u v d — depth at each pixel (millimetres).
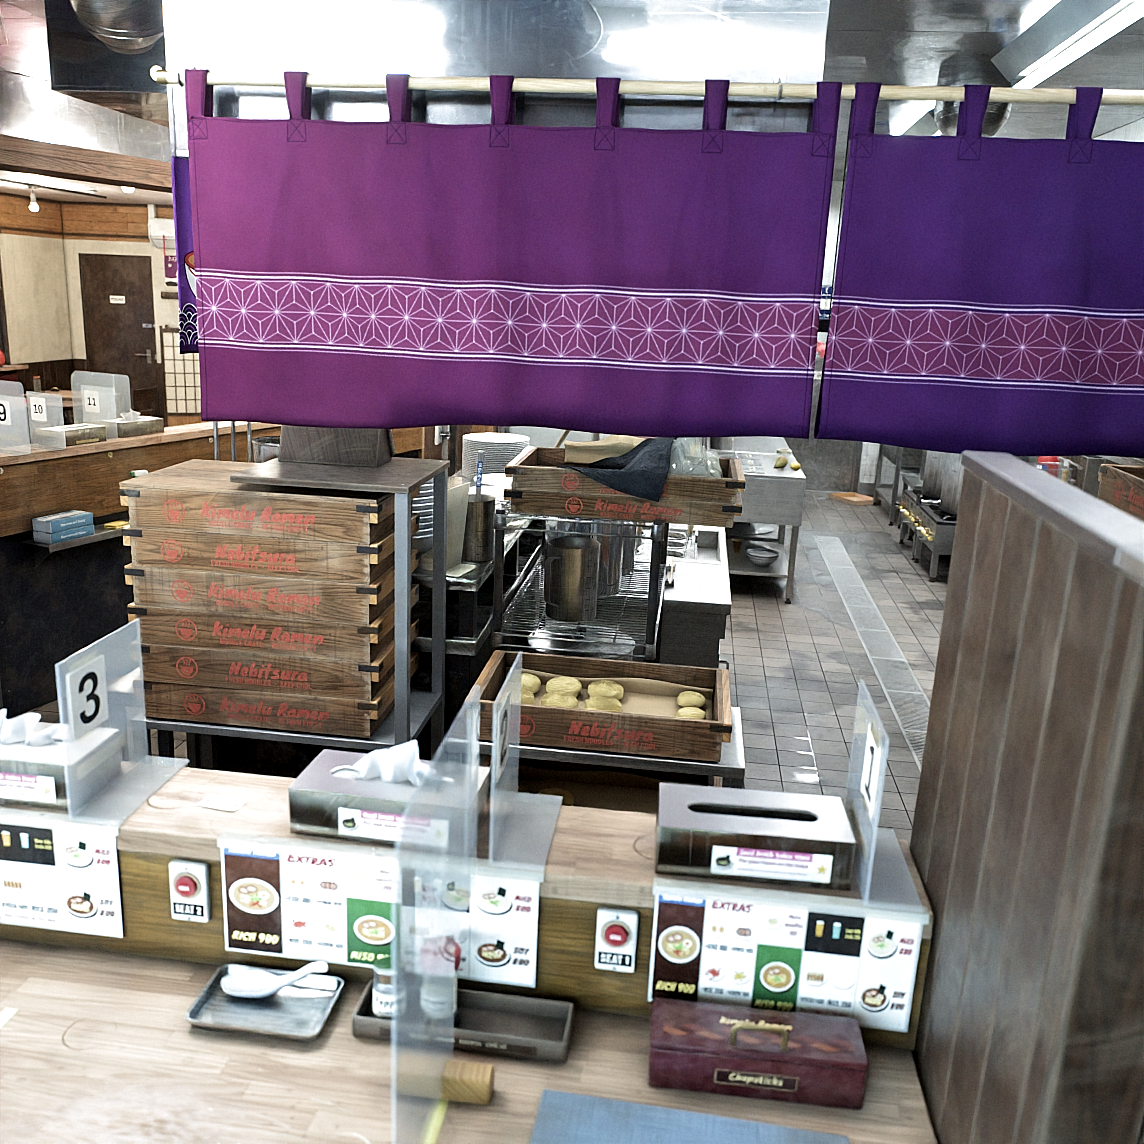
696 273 2036
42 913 1469
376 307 2128
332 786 1413
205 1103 1215
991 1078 1045
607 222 2041
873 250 1992
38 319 10553
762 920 1327
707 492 2667
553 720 2415
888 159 1949
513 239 2072
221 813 1467
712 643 3705
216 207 2134
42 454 4318
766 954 1338
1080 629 900
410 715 2666
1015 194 1940
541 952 1387
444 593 2763
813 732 4625
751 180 1995
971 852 1169
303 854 1390
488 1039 1305
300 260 2147
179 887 1409
